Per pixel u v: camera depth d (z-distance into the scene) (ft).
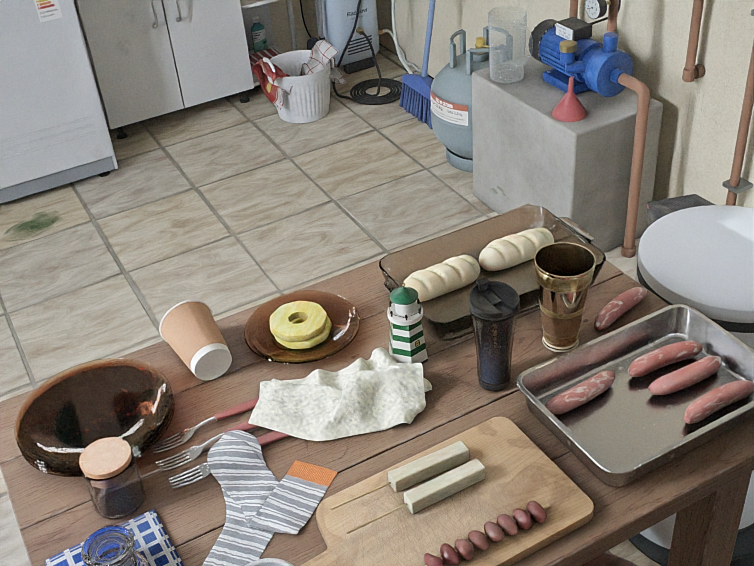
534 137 9.373
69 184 11.792
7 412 4.814
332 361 4.949
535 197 9.735
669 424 4.414
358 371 4.640
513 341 4.975
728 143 8.917
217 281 9.912
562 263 4.816
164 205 11.225
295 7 14.151
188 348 4.817
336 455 4.416
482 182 10.603
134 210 11.181
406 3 13.484
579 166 8.995
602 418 4.475
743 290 5.515
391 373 4.617
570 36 9.204
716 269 5.680
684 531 4.988
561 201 9.339
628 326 4.751
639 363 4.626
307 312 5.112
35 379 8.871
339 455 4.414
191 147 12.356
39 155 11.215
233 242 10.483
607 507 4.063
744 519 6.527
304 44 14.530
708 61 8.786
